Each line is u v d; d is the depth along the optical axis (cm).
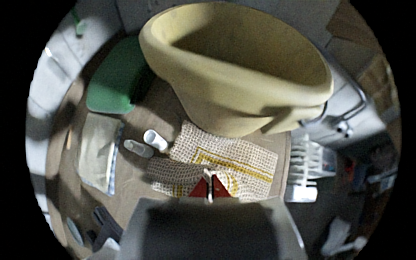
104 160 16.2
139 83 19.6
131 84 17.3
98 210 11.3
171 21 9.2
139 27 27.5
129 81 17.3
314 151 54.7
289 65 13.2
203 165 12.8
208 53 18.7
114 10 15.0
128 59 19.7
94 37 15.7
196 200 7.3
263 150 19.4
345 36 6.7
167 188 16.2
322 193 100.2
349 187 58.2
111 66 19.0
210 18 12.4
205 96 5.8
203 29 13.9
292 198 43.4
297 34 9.4
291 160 56.2
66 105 15.1
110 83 17.0
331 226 68.2
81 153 15.5
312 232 80.5
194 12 10.5
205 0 18.6
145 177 17.3
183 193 16.1
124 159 17.8
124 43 20.5
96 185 14.4
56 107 11.3
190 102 10.0
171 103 22.1
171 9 8.0
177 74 5.1
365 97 17.3
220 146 19.6
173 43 11.8
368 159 50.7
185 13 9.8
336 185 59.4
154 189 15.9
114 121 18.1
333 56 17.3
